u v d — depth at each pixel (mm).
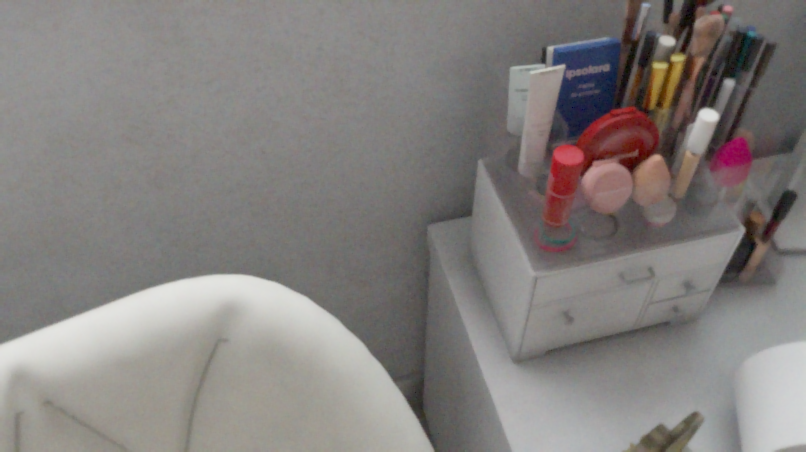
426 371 1295
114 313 607
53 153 810
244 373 640
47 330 599
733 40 693
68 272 951
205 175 891
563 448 813
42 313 996
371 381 642
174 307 613
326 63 817
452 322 1010
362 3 773
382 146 931
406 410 663
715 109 726
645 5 690
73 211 879
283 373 635
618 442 818
